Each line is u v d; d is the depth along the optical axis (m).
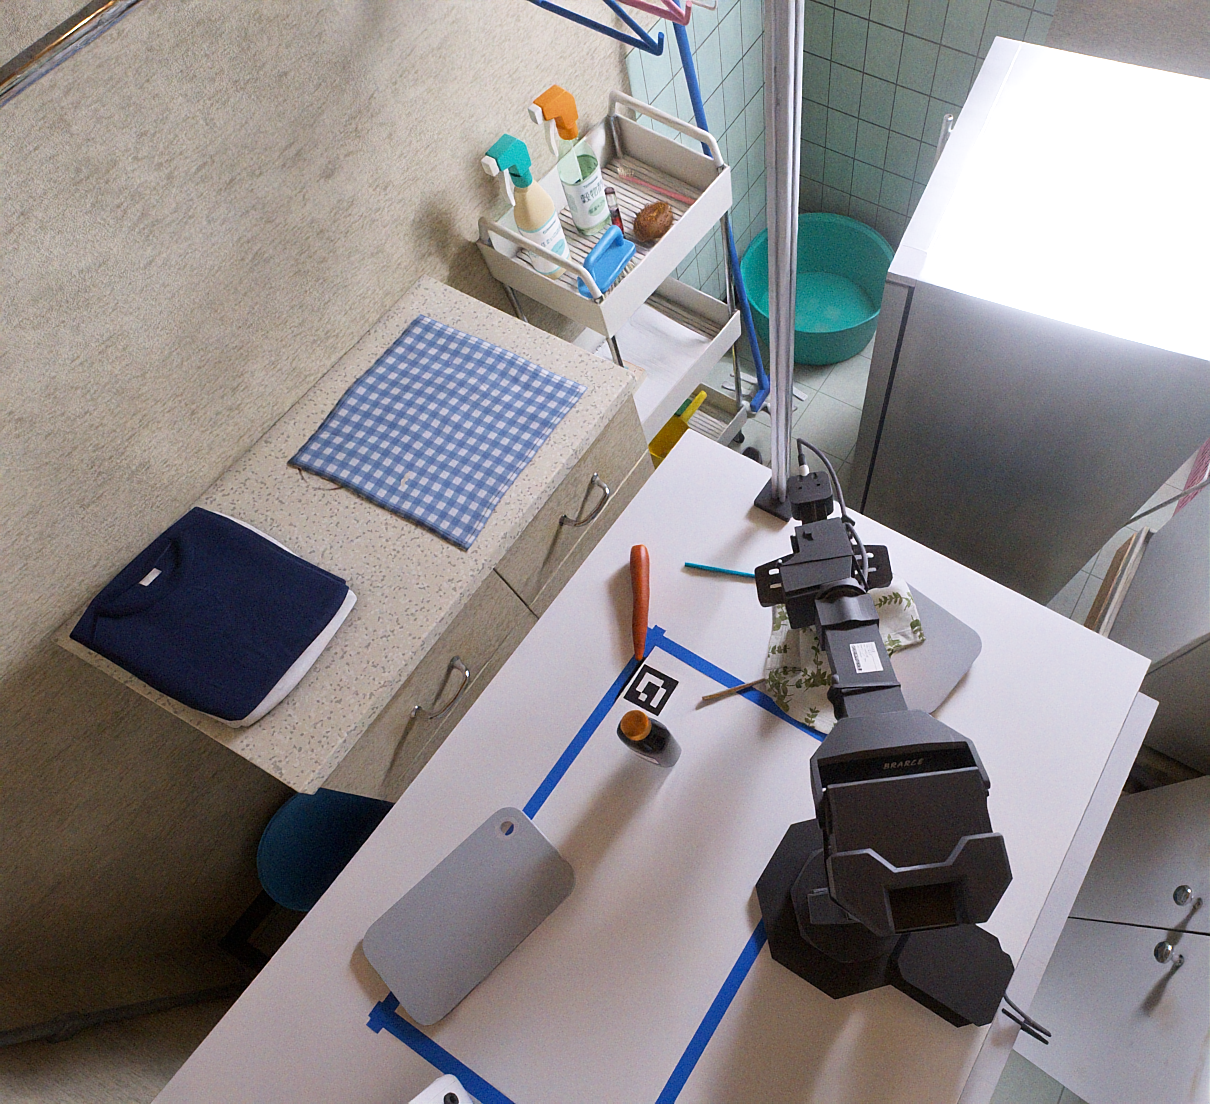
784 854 0.762
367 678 0.869
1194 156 1.060
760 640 0.861
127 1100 0.970
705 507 0.929
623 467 1.164
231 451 0.977
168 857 1.224
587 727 0.825
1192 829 1.070
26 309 0.741
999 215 1.029
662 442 1.813
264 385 0.974
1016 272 0.990
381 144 0.967
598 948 0.740
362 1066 0.706
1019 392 1.101
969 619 0.867
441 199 1.080
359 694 0.862
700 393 1.756
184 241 0.825
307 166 0.900
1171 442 1.074
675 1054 0.704
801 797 0.793
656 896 0.758
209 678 0.829
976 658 0.849
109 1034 1.065
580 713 0.832
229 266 0.874
